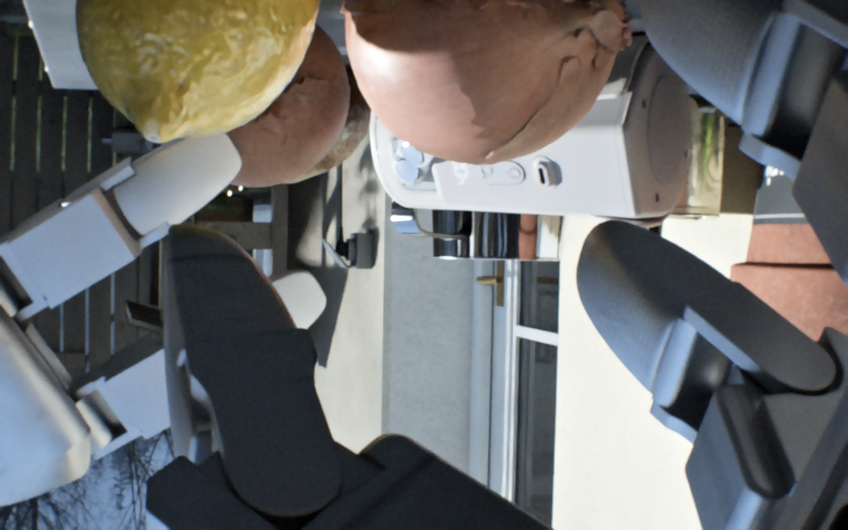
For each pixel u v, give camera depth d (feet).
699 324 0.570
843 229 0.412
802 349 0.554
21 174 14.816
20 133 14.789
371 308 8.173
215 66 0.704
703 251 3.652
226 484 0.334
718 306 0.576
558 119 0.862
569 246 4.728
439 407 7.998
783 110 0.493
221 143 1.095
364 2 0.827
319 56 1.303
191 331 0.376
